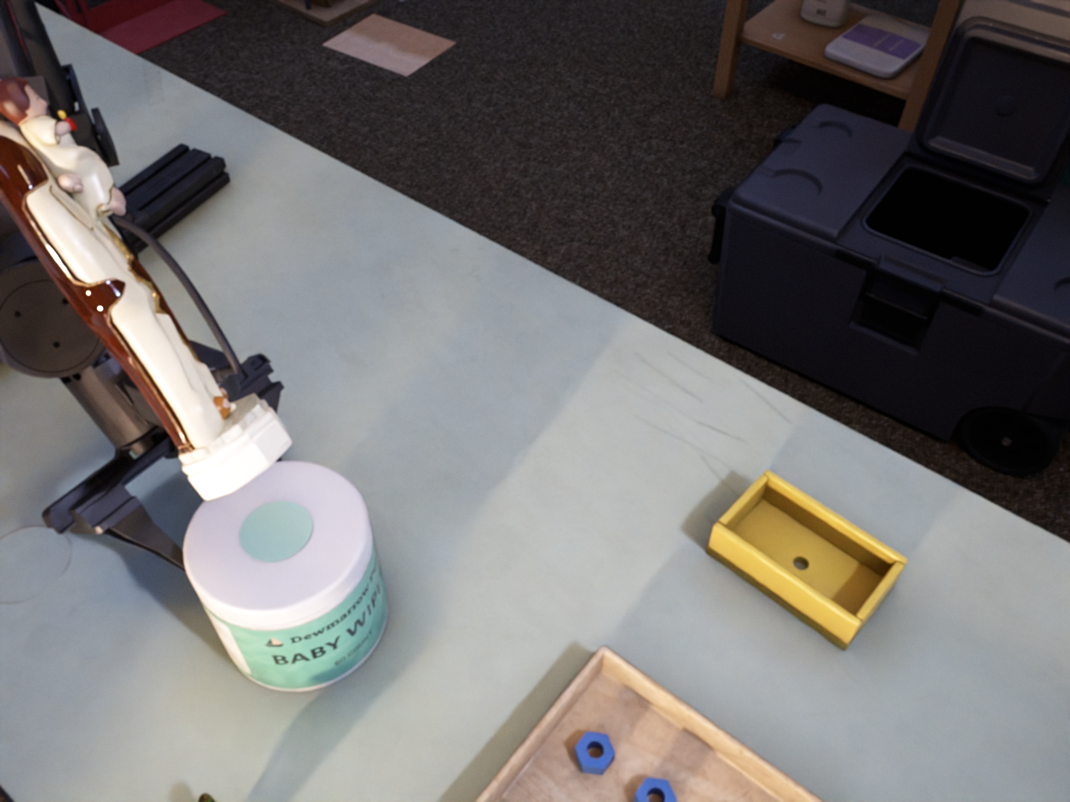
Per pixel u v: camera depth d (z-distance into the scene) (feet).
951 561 2.238
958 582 2.200
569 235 6.902
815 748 1.937
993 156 5.326
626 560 2.237
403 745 1.938
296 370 2.648
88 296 1.164
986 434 5.382
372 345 2.716
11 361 1.578
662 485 2.385
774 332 5.806
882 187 5.465
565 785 1.869
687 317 6.321
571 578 2.203
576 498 2.357
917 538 2.282
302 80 8.349
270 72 8.439
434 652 2.077
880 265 5.051
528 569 2.219
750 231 5.396
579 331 2.758
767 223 5.290
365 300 2.844
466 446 2.467
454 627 2.117
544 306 2.830
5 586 2.183
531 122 7.910
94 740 1.942
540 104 8.099
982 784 1.890
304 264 2.955
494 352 2.699
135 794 1.870
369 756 1.922
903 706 1.998
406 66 8.507
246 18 9.117
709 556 2.245
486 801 1.781
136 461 1.858
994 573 2.217
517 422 2.523
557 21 9.103
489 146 7.669
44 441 2.472
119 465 1.884
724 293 5.848
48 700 1.999
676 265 6.680
